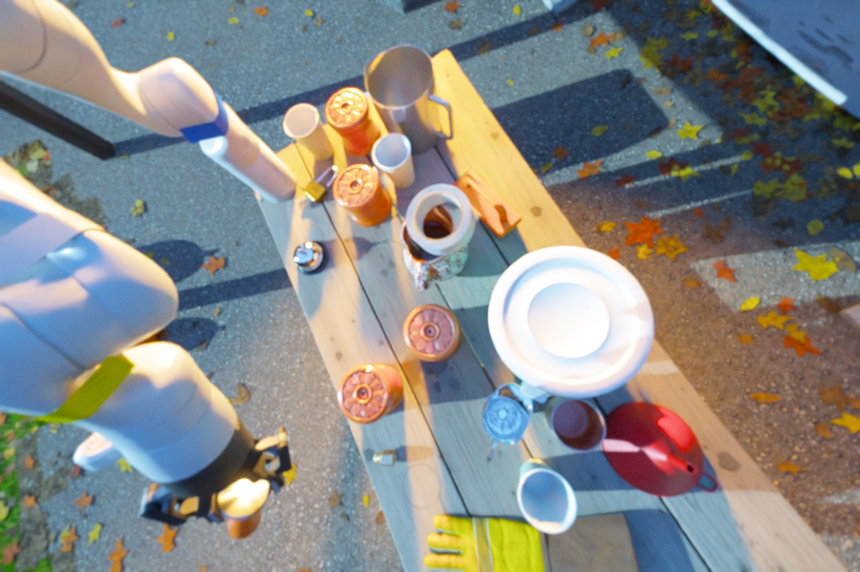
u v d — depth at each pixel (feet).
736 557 1.830
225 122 2.072
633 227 4.771
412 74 2.463
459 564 1.989
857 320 4.056
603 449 2.002
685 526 1.883
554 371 1.564
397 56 2.332
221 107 2.052
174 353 0.939
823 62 4.473
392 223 2.597
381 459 2.156
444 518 2.058
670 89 5.092
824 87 4.563
